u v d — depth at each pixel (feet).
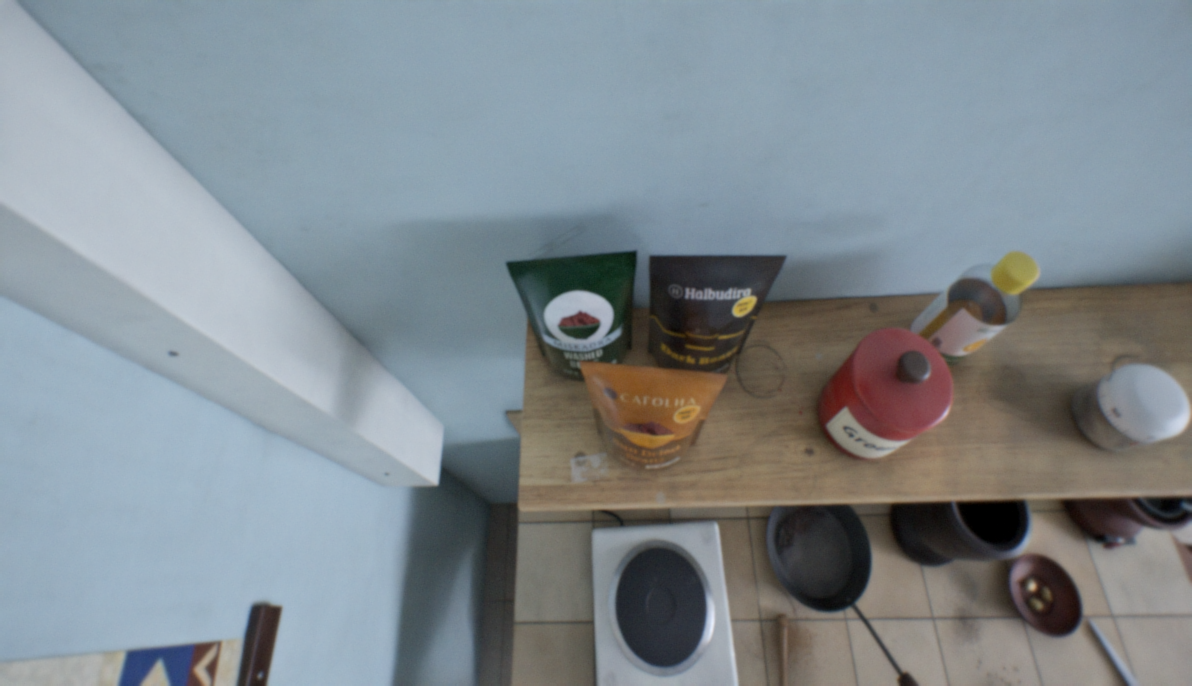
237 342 1.520
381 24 1.035
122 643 1.501
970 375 1.808
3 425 1.230
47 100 1.031
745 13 1.024
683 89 1.172
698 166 1.377
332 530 2.589
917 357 1.416
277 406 1.898
